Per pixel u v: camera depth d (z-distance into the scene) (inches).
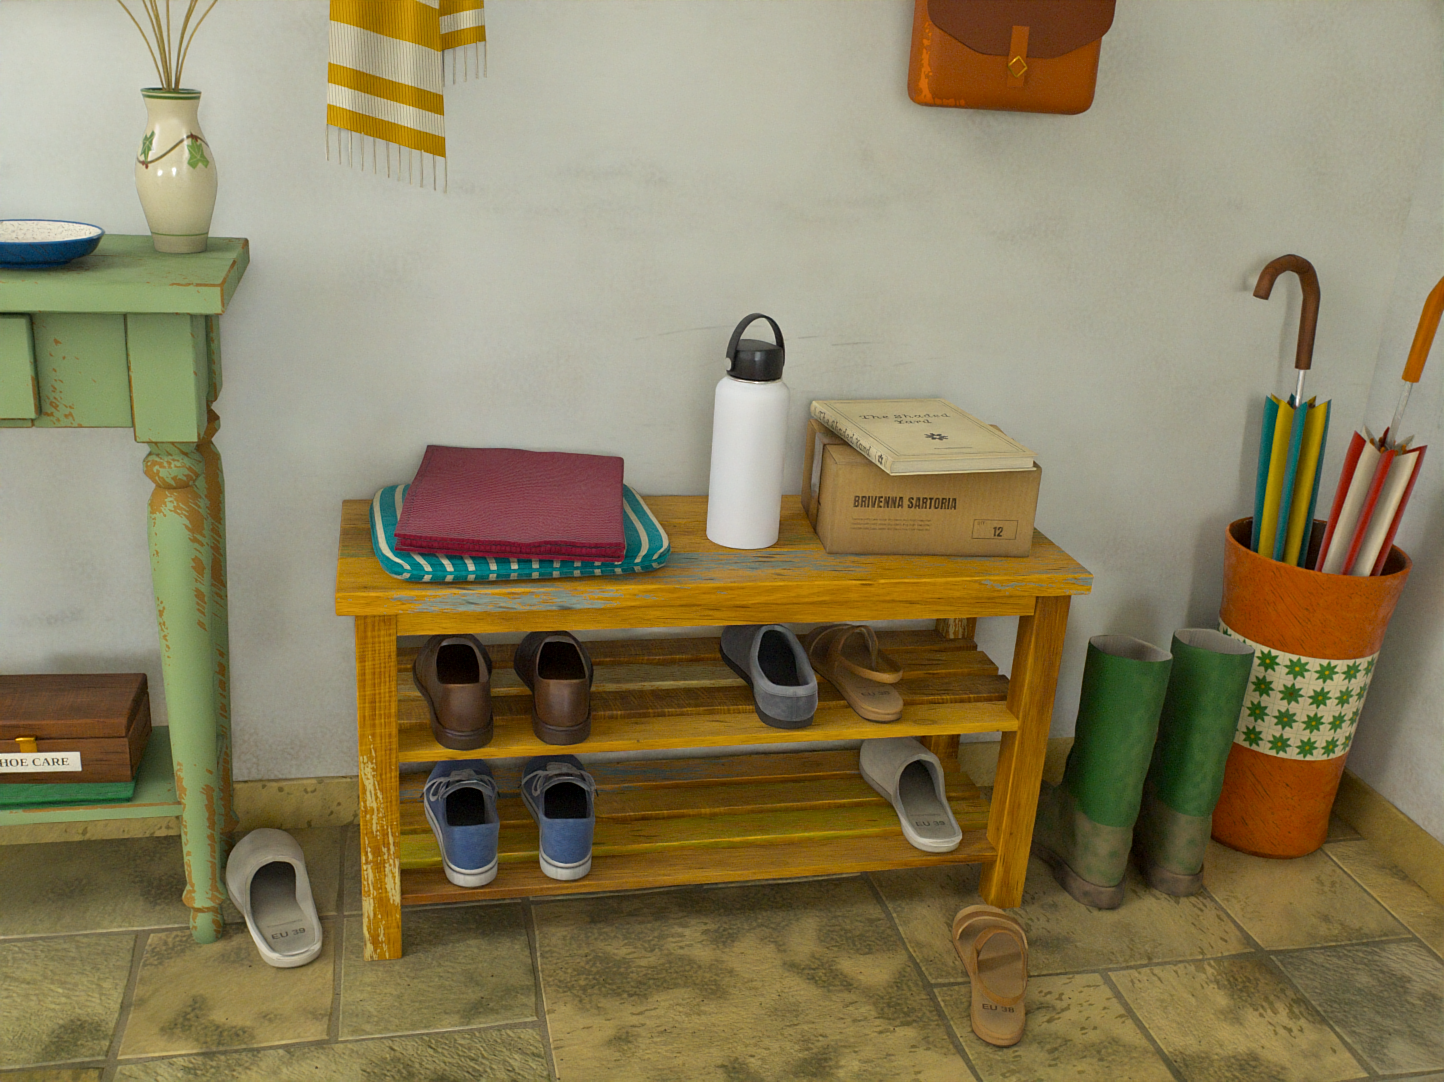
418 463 72.09
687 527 70.25
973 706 71.58
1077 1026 65.78
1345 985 69.90
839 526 67.44
